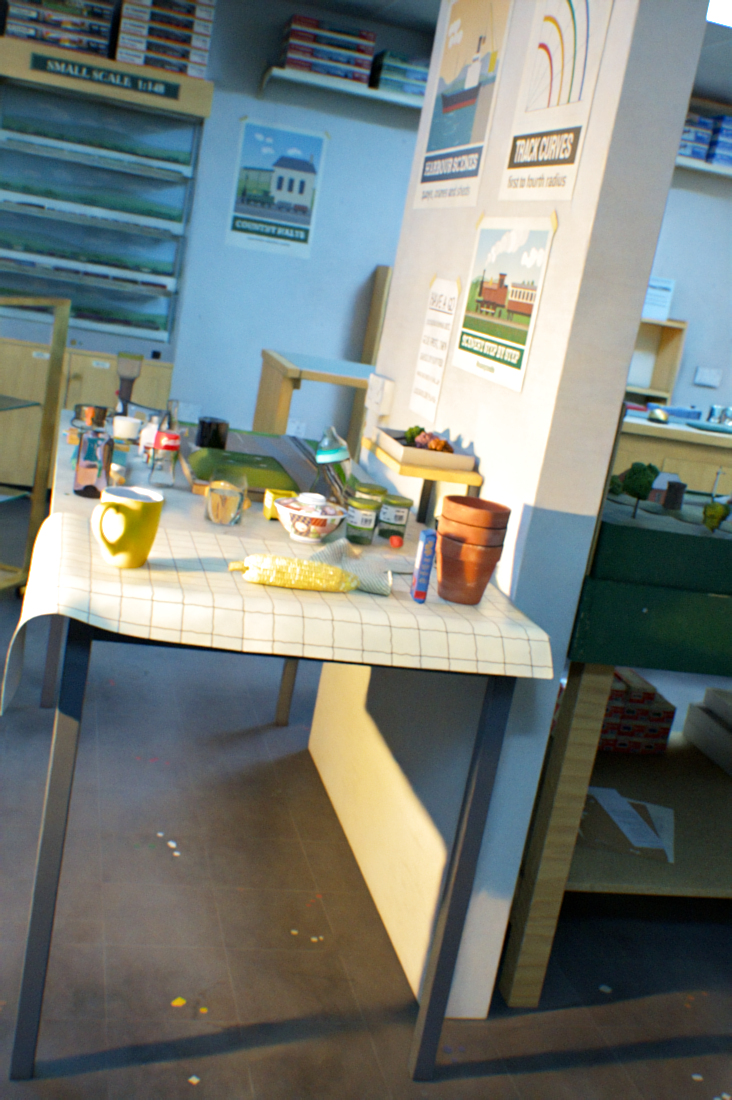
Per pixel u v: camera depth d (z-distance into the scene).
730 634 2.153
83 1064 1.937
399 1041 2.141
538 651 1.838
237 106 5.756
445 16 2.901
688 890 2.480
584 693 2.177
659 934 2.680
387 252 6.084
